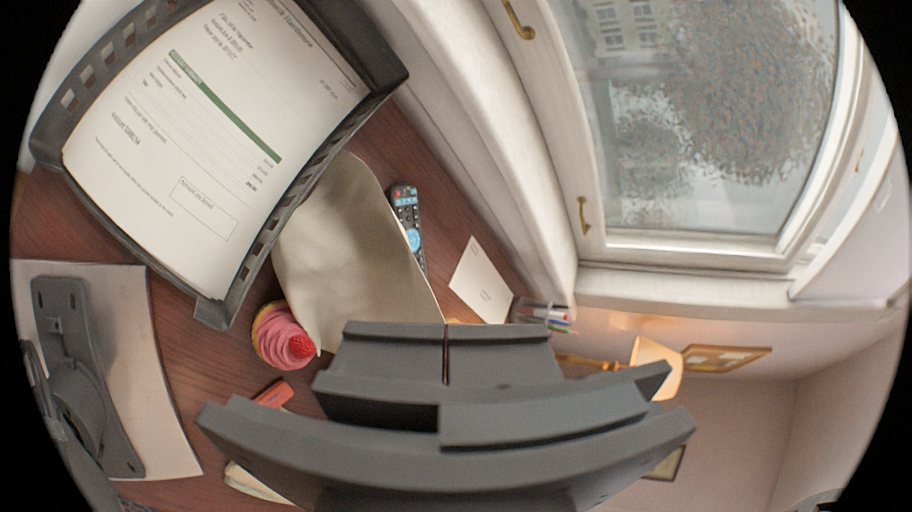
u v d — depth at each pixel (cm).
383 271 23.7
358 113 24.7
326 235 19.9
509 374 5.1
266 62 16.3
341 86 23.8
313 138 22.3
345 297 23.7
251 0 12.1
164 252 11.4
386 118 30.4
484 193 45.1
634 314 68.1
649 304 54.9
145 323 9.2
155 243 10.7
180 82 9.8
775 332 38.9
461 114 31.8
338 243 19.8
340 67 23.1
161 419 8.2
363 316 27.0
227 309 14.6
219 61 12.3
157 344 10.2
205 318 11.8
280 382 20.0
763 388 76.5
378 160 30.2
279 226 16.6
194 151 12.8
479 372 5.1
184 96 10.7
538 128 39.1
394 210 30.7
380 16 21.3
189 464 8.8
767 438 53.0
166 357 11.0
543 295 76.3
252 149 17.4
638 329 77.3
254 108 16.7
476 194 49.0
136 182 8.6
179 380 11.6
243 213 17.5
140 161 8.6
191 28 8.4
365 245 21.7
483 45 24.9
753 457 53.1
